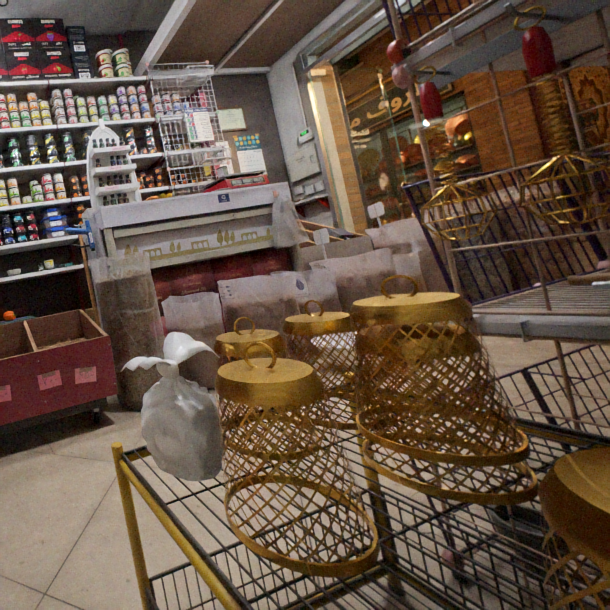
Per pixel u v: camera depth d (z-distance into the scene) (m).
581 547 0.098
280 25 2.690
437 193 0.437
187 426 0.326
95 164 1.824
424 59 0.426
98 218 1.685
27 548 0.709
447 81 0.405
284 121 3.210
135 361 0.359
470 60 0.384
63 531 0.739
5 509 0.857
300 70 2.911
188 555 0.256
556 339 0.363
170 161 2.838
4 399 1.140
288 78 3.094
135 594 0.560
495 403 0.250
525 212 0.370
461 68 0.392
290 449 0.223
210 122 2.867
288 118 3.165
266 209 1.844
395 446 0.275
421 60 0.428
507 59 0.470
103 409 1.418
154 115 2.769
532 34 0.313
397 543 0.562
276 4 2.408
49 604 0.571
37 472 1.009
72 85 2.579
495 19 0.365
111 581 0.593
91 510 0.791
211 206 1.763
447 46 0.404
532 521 0.466
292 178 3.166
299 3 2.487
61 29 2.575
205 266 1.771
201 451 0.321
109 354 1.219
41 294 2.675
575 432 0.301
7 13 2.559
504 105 4.143
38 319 1.504
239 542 0.440
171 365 0.352
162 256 1.718
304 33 2.848
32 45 2.514
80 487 0.891
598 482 0.103
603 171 0.579
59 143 2.755
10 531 0.771
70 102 2.543
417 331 0.262
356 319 0.302
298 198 3.213
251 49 2.930
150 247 1.708
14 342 1.475
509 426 0.269
